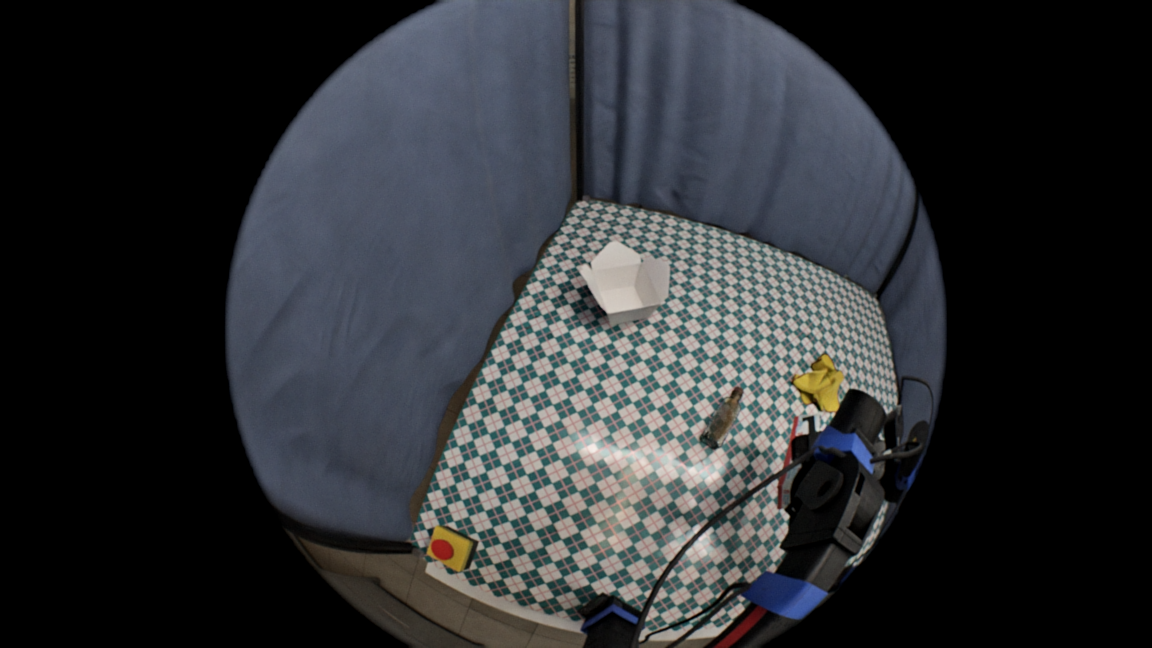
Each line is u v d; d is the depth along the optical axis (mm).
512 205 612
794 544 115
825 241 769
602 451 537
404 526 399
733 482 489
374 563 820
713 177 783
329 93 102
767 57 372
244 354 109
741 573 373
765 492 469
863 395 164
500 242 593
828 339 670
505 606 353
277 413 166
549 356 648
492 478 502
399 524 386
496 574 393
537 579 393
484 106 398
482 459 522
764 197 775
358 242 272
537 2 287
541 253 1939
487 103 400
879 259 680
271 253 139
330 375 255
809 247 831
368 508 317
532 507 475
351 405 294
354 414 300
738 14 252
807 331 685
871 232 634
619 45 519
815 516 119
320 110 111
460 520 450
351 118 169
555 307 721
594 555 424
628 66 566
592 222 906
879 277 718
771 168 688
